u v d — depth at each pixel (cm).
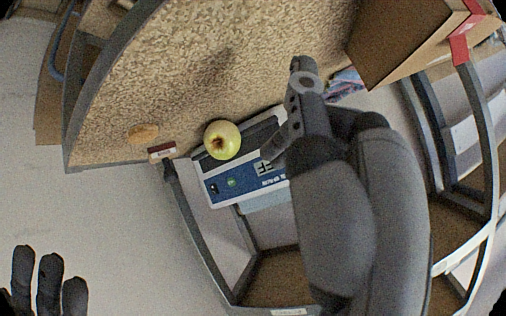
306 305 26.5
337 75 26.1
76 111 12.3
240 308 32.6
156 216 56.8
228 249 69.3
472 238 12.2
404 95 38.5
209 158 38.0
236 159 35.6
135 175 55.1
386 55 11.2
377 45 11.6
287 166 6.2
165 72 12.2
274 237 61.1
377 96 44.5
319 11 10.8
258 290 40.9
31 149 20.6
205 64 13.6
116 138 18.0
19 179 15.4
